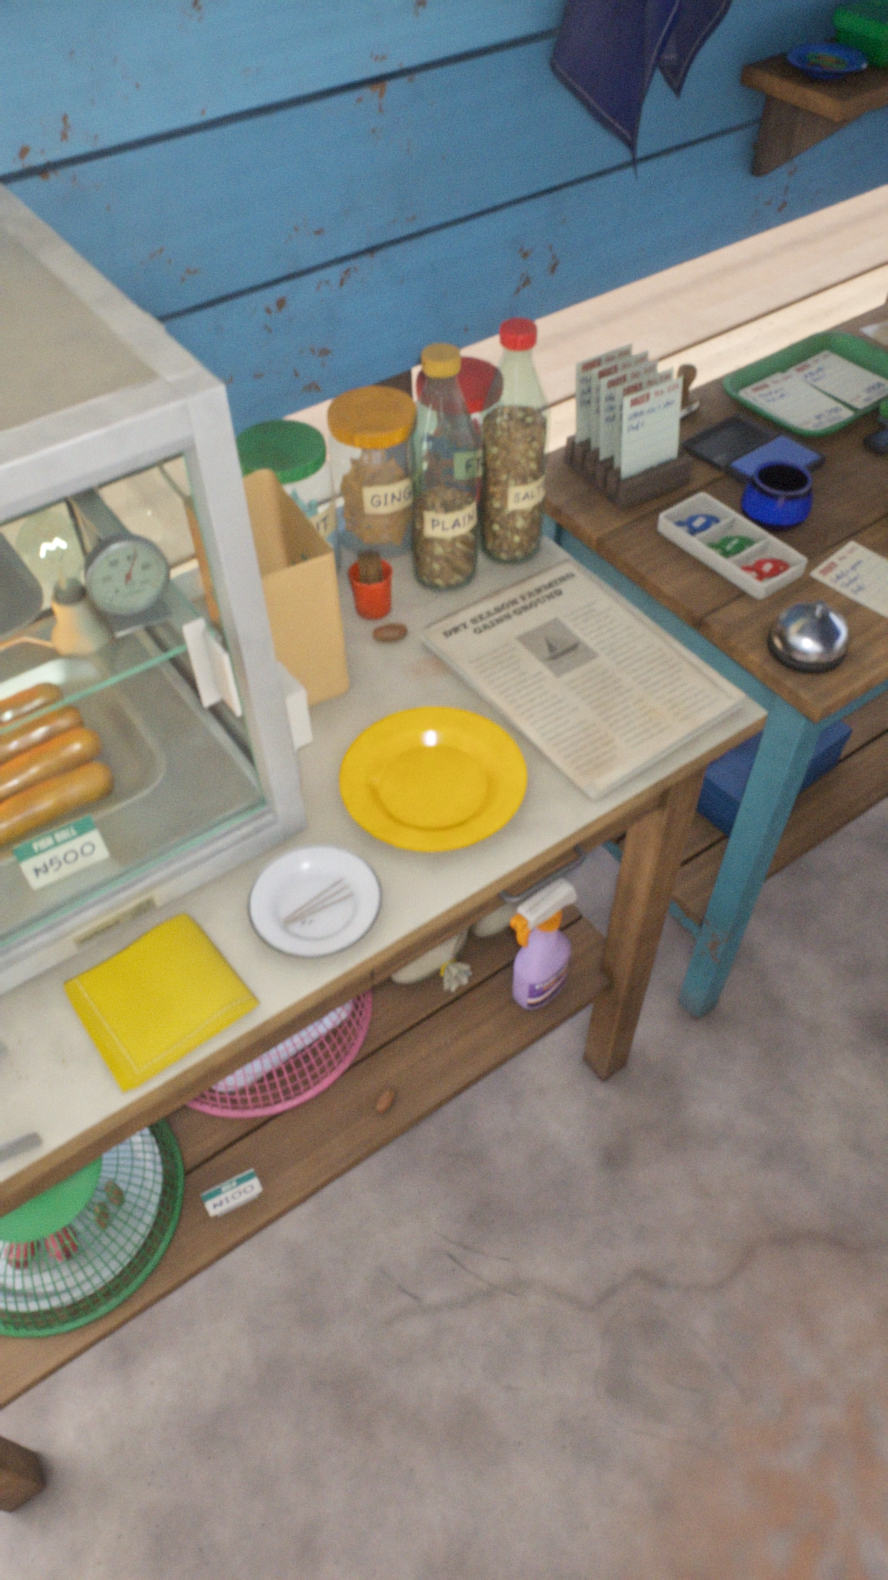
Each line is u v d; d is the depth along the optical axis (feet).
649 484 4.245
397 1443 4.426
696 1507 4.270
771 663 3.716
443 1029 4.590
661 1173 5.106
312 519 3.558
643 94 3.413
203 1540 4.229
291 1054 4.444
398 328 3.919
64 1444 4.443
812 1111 5.285
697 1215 4.981
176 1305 4.773
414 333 3.976
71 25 2.734
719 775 5.334
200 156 3.122
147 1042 2.692
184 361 2.074
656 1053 5.491
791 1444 4.400
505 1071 5.443
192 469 2.153
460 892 2.983
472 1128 5.260
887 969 5.774
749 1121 5.259
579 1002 4.660
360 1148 4.270
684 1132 5.229
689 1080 5.397
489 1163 5.150
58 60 2.766
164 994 2.771
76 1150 2.607
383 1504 4.294
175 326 3.412
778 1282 4.792
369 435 3.512
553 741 3.258
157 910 2.962
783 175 4.583
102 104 2.890
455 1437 4.436
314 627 3.210
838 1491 4.296
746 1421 4.455
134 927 2.929
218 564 2.312
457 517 3.536
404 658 3.573
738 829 4.469
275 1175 4.208
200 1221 4.102
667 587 3.977
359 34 3.169
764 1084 5.377
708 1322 4.694
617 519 4.237
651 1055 5.485
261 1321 4.726
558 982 4.580
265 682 2.598
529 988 4.484
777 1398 4.505
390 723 3.314
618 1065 5.347
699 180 4.321
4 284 2.284
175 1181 4.127
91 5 2.732
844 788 5.637
